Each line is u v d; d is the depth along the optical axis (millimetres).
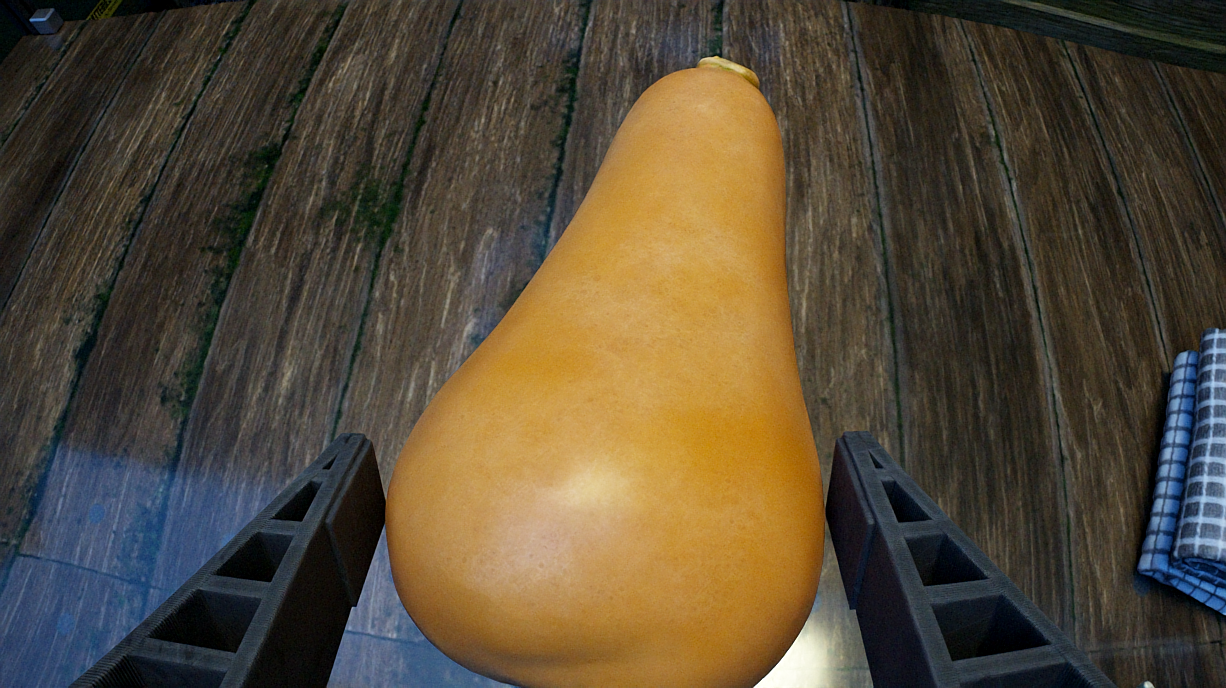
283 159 509
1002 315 447
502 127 517
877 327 443
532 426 100
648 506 95
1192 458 345
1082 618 356
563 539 92
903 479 104
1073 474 397
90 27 607
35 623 351
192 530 383
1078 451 403
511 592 93
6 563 367
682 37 560
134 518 384
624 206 127
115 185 505
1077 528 381
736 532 98
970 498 393
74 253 476
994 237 475
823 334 441
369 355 436
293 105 535
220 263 468
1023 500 391
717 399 105
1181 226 484
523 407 102
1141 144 522
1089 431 409
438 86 538
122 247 477
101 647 347
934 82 543
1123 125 532
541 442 98
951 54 560
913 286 457
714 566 96
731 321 114
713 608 96
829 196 488
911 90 537
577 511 93
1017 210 486
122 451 404
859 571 101
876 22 575
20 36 1271
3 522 379
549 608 93
